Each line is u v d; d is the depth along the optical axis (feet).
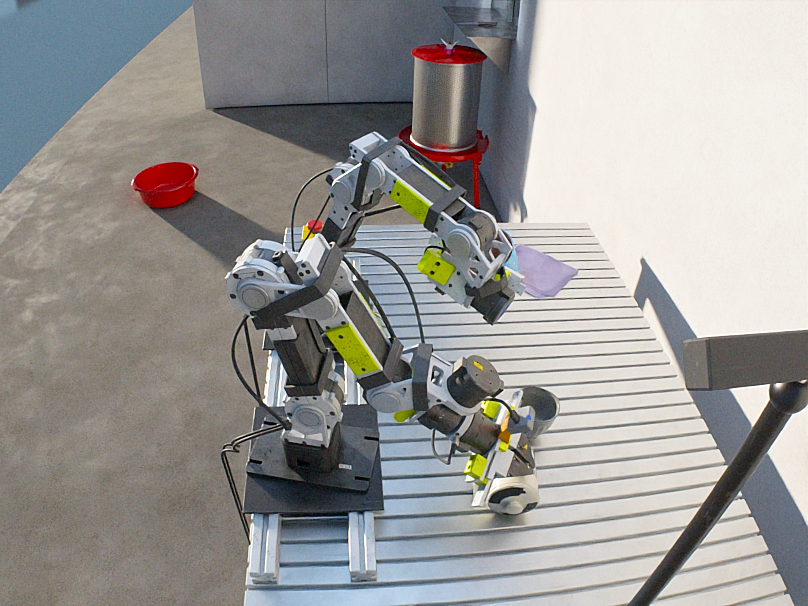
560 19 6.990
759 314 3.655
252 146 12.903
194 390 7.124
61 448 6.287
